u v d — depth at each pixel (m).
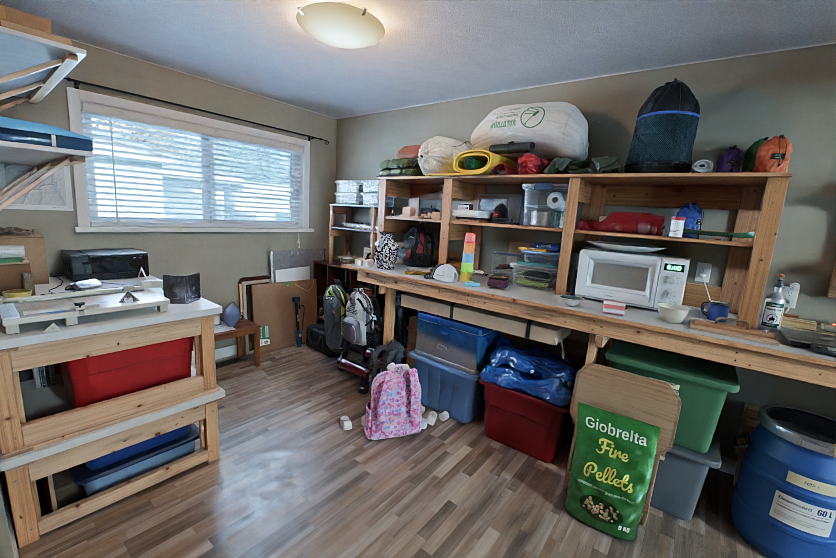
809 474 1.486
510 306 2.195
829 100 1.797
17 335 1.352
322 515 1.729
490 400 2.367
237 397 2.744
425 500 1.864
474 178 2.639
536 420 2.192
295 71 2.697
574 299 2.091
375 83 2.855
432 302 2.608
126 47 2.405
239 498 1.795
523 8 1.709
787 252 1.954
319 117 3.860
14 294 1.658
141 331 1.677
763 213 1.701
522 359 2.281
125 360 1.735
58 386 1.921
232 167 3.290
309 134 3.799
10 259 1.845
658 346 1.743
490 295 2.242
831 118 1.799
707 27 1.743
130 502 1.717
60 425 1.493
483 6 1.716
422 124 3.344
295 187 3.787
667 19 1.705
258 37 2.174
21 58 1.526
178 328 1.802
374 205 3.414
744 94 1.994
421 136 3.364
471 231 3.122
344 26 1.809
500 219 2.631
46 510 1.630
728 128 2.052
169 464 1.882
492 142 2.653
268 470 2.003
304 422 2.482
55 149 1.438
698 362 1.893
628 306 2.125
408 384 2.334
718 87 2.059
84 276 2.259
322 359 3.548
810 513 1.491
